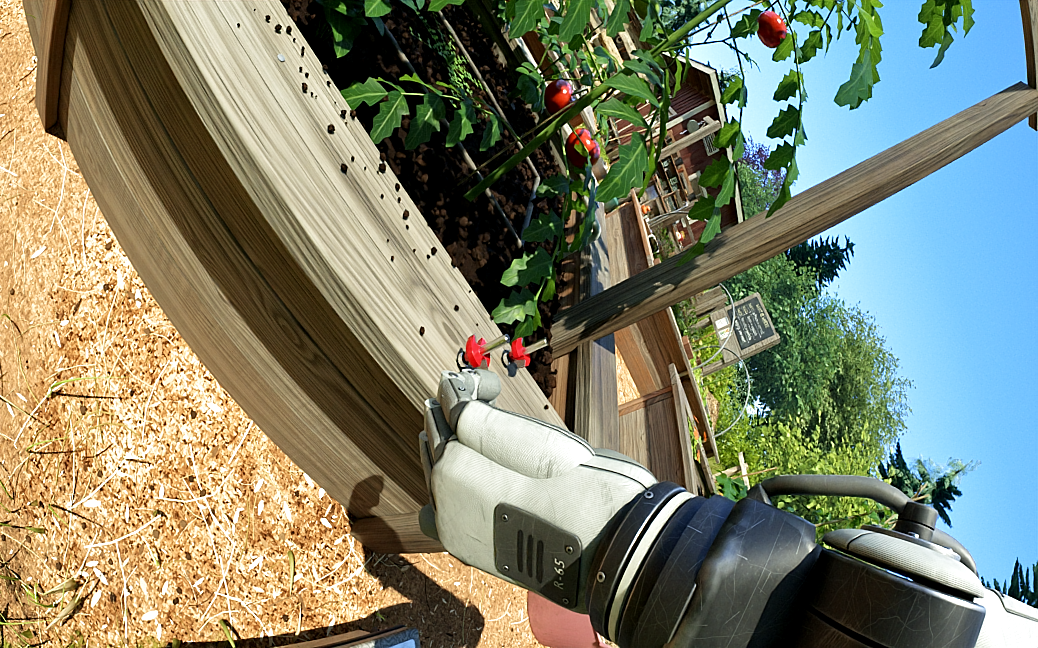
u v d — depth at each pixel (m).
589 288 0.904
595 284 0.943
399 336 0.309
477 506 0.153
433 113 0.452
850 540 0.068
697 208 0.594
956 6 0.157
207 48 0.187
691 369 3.338
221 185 0.345
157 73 0.262
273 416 0.609
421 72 0.675
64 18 0.164
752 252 0.602
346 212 0.293
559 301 0.976
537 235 0.522
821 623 0.061
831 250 21.956
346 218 0.291
